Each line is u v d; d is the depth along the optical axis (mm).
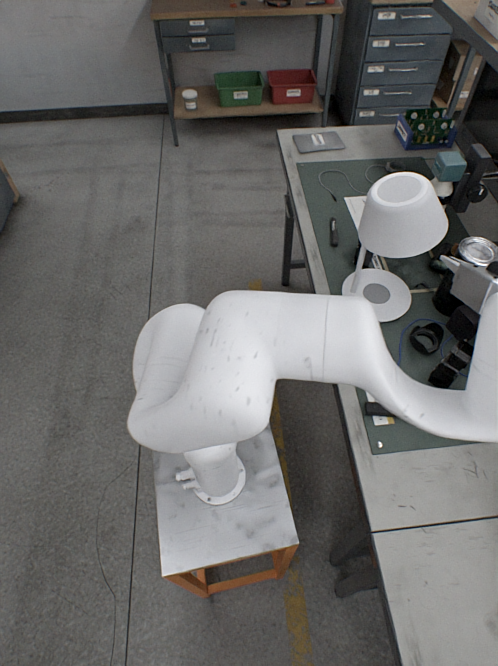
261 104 3186
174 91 3352
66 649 1404
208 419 358
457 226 1348
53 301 2320
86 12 2925
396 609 738
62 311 2278
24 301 2320
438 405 401
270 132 3381
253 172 3048
